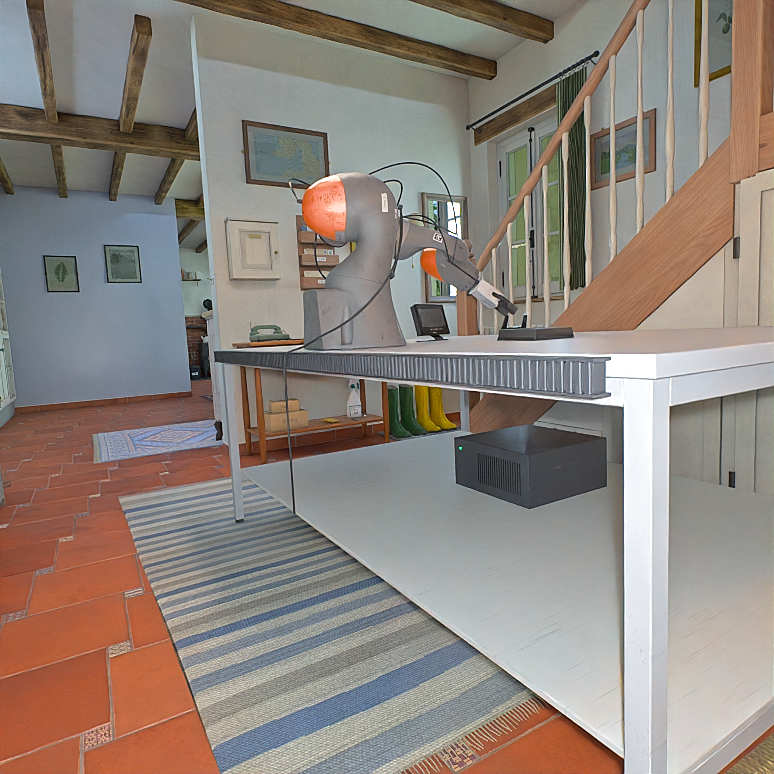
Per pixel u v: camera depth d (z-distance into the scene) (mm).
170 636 1389
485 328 4184
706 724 703
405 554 1289
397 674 1182
